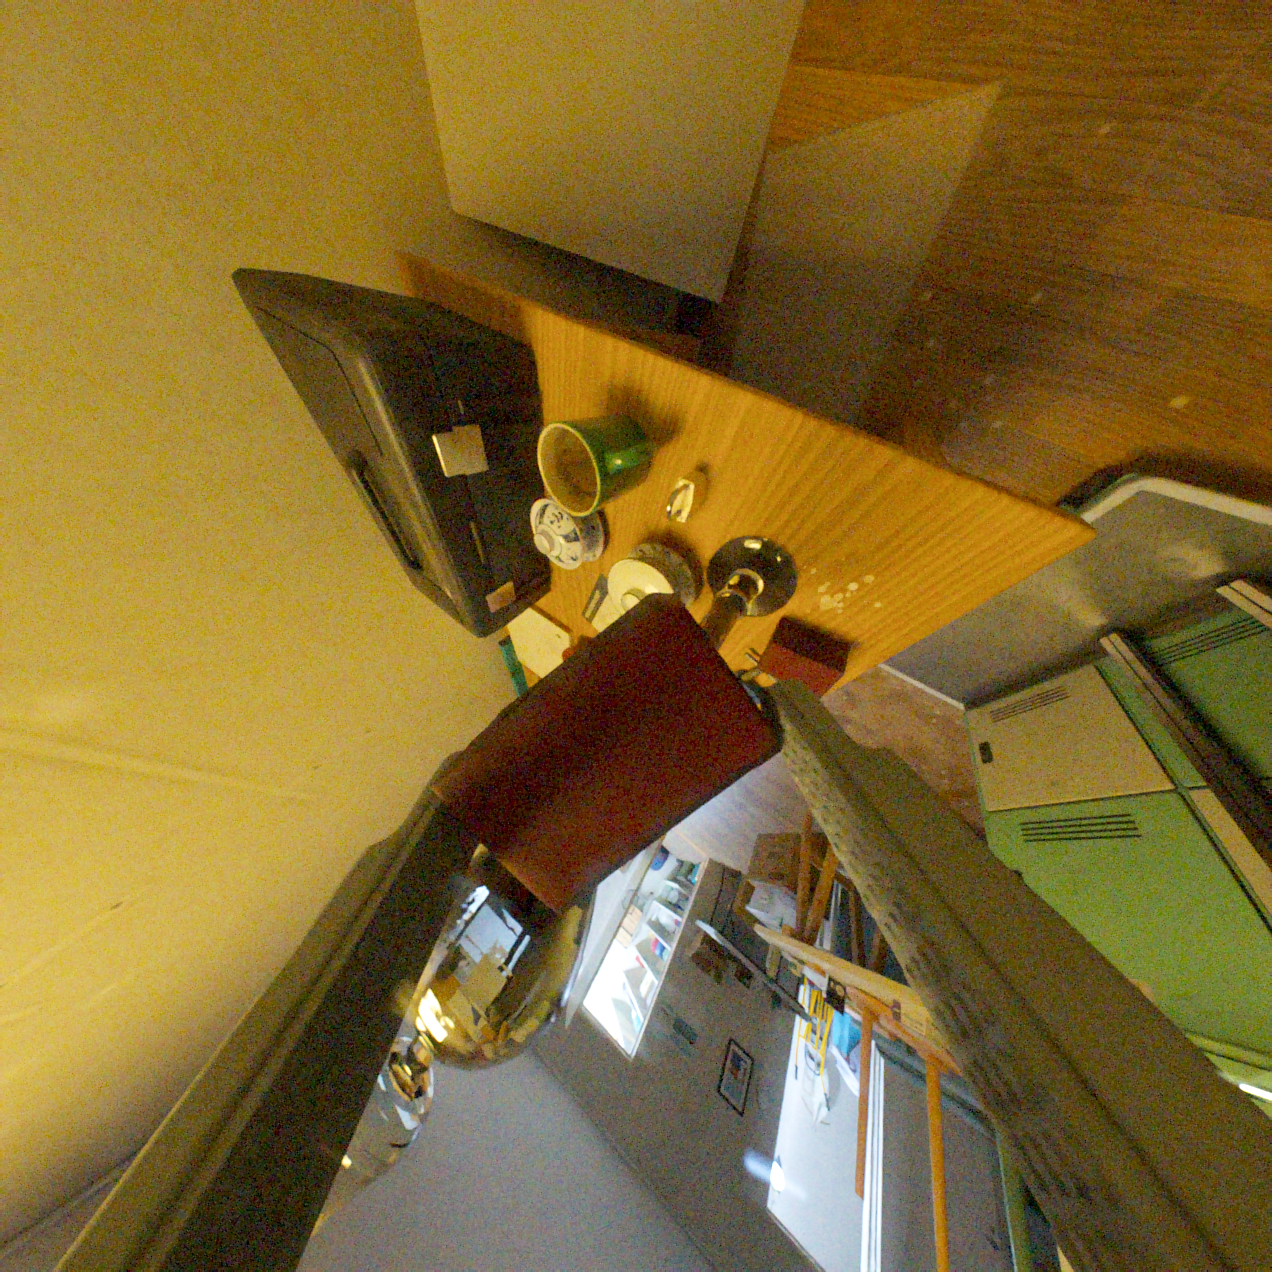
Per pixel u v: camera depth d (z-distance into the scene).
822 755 0.057
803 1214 3.322
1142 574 0.517
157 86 0.219
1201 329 0.446
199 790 0.502
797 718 0.066
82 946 0.489
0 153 0.196
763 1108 2.784
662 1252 2.104
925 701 1.032
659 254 0.561
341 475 0.425
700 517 0.317
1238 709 0.409
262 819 0.630
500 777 0.066
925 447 0.429
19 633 0.294
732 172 0.554
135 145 0.224
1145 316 0.463
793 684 0.075
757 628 0.362
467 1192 1.509
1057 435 0.570
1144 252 0.437
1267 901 0.322
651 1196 2.456
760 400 0.229
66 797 0.381
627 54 0.382
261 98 0.249
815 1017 4.225
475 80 0.324
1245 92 0.357
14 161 0.200
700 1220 2.470
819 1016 4.105
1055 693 0.624
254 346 0.311
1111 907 0.410
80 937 0.480
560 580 0.559
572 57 0.356
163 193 0.240
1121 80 0.386
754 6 0.431
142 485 0.303
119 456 0.285
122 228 0.235
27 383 0.238
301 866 0.807
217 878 0.621
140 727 0.401
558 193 0.421
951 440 0.648
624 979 4.321
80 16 0.193
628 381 0.276
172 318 0.270
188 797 0.494
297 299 0.225
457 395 0.270
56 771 0.362
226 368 0.305
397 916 0.056
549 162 0.397
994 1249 2.552
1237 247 0.404
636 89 0.407
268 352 0.320
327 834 0.821
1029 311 0.513
